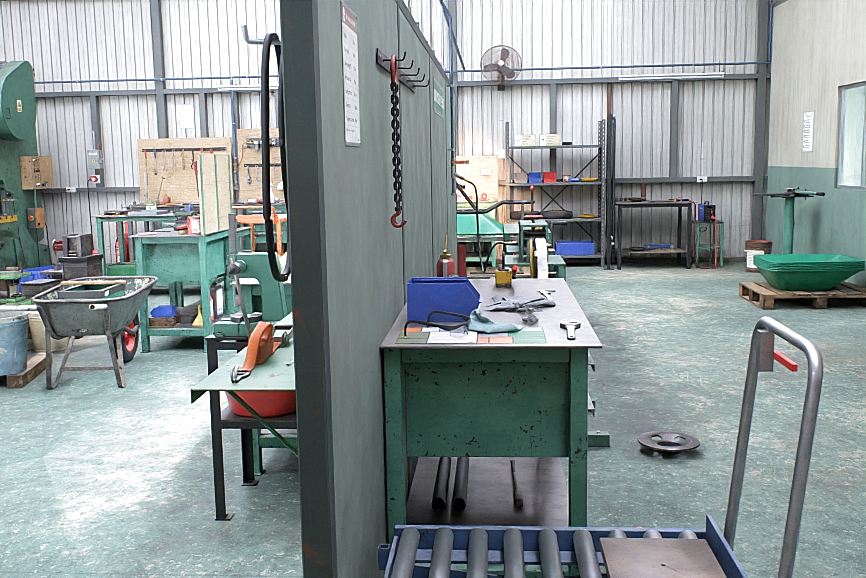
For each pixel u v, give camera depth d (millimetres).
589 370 5760
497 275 3601
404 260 3232
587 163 11382
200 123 11580
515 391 2596
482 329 2666
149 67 11630
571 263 11510
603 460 4055
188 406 5094
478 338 2595
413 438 2639
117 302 5431
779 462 3984
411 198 3547
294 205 1672
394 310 2916
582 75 11250
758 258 8238
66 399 5299
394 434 2587
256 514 3513
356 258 2127
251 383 1838
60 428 4716
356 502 2094
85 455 4268
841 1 8730
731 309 7899
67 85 11747
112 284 5884
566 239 11536
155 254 6599
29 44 11709
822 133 9267
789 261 8435
